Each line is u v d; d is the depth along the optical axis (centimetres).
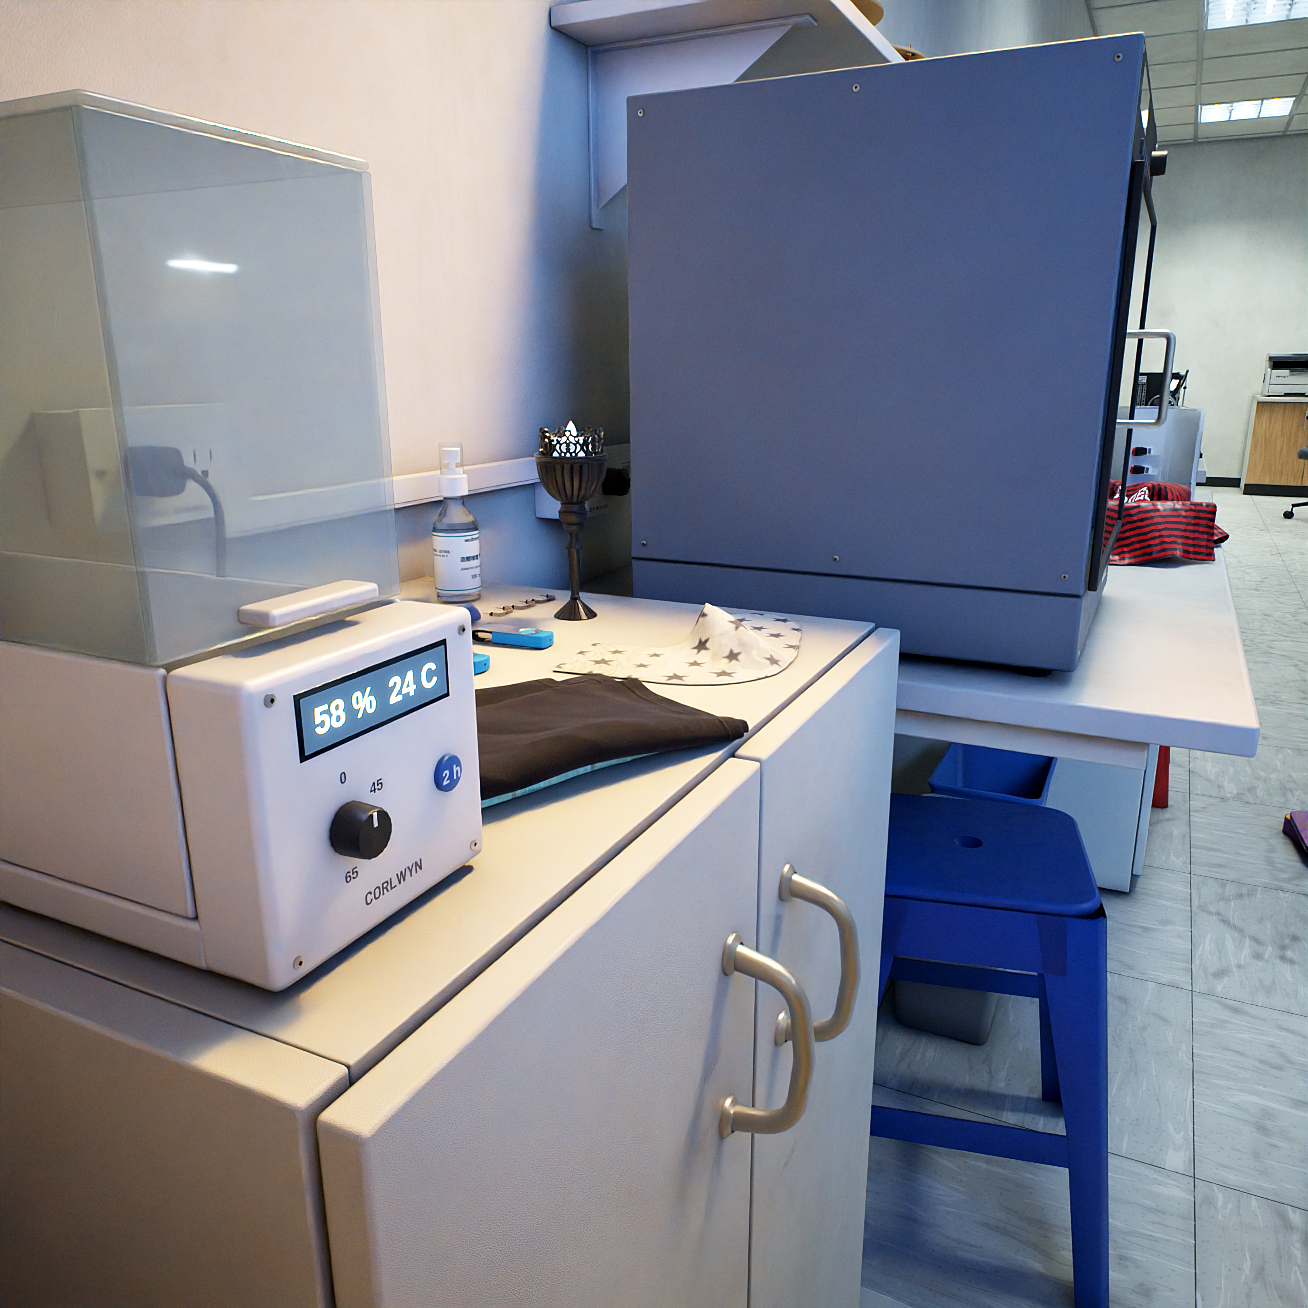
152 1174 31.8
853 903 75.0
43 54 60.6
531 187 105.9
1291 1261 118.8
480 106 97.1
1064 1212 125.8
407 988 33.1
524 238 105.8
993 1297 114.4
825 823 65.4
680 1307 51.2
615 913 39.4
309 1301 29.7
